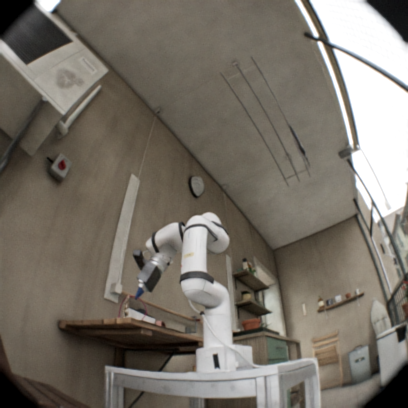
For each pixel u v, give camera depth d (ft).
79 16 4.544
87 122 4.452
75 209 3.495
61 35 2.504
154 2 4.613
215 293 2.025
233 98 7.124
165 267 2.904
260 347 4.122
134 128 6.032
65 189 3.441
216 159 9.004
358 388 4.816
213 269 6.709
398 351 3.682
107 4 4.437
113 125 5.248
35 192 2.885
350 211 11.517
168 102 7.204
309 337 9.612
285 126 7.856
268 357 3.982
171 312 4.198
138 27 5.196
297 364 1.211
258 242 11.924
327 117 7.429
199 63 6.218
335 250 11.520
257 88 6.821
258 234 12.523
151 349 2.722
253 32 5.385
